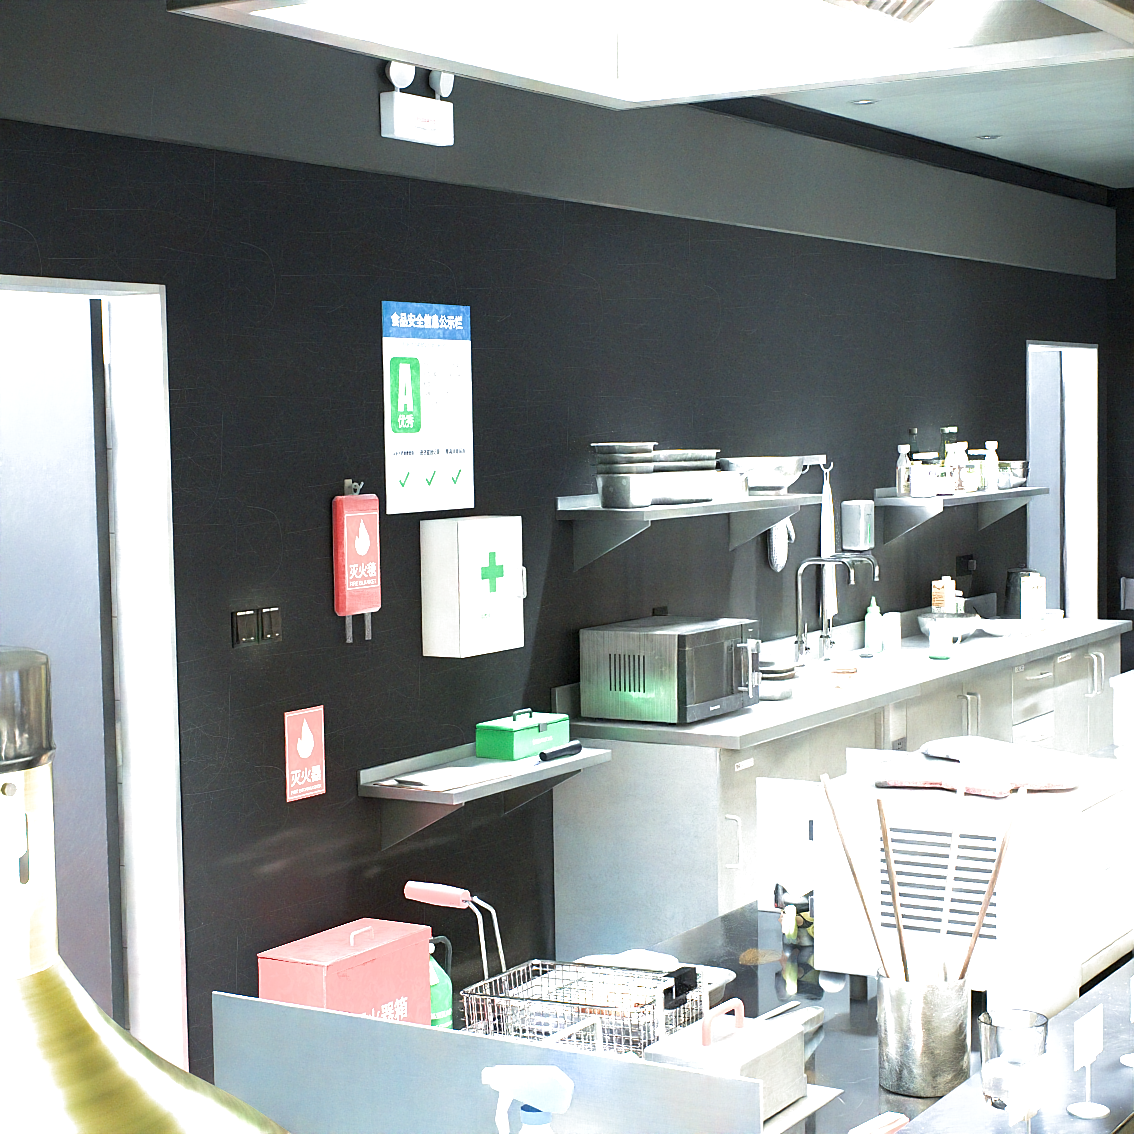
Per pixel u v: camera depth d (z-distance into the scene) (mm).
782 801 3830
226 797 5101
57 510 5005
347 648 5486
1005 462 8973
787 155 7473
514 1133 2395
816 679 7228
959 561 9021
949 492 8297
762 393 7450
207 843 5047
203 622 5018
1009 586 9064
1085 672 8696
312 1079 2541
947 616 8454
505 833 6130
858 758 4171
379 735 5610
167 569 4904
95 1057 677
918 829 3172
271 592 5225
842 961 3251
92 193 4681
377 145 5473
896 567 8478
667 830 6136
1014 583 9044
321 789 5402
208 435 5019
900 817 3186
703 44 3401
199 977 5033
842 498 8032
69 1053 670
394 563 5650
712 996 3237
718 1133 2258
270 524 5216
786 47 3326
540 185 6129
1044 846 3072
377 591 5519
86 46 4593
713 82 3331
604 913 6265
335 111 5324
